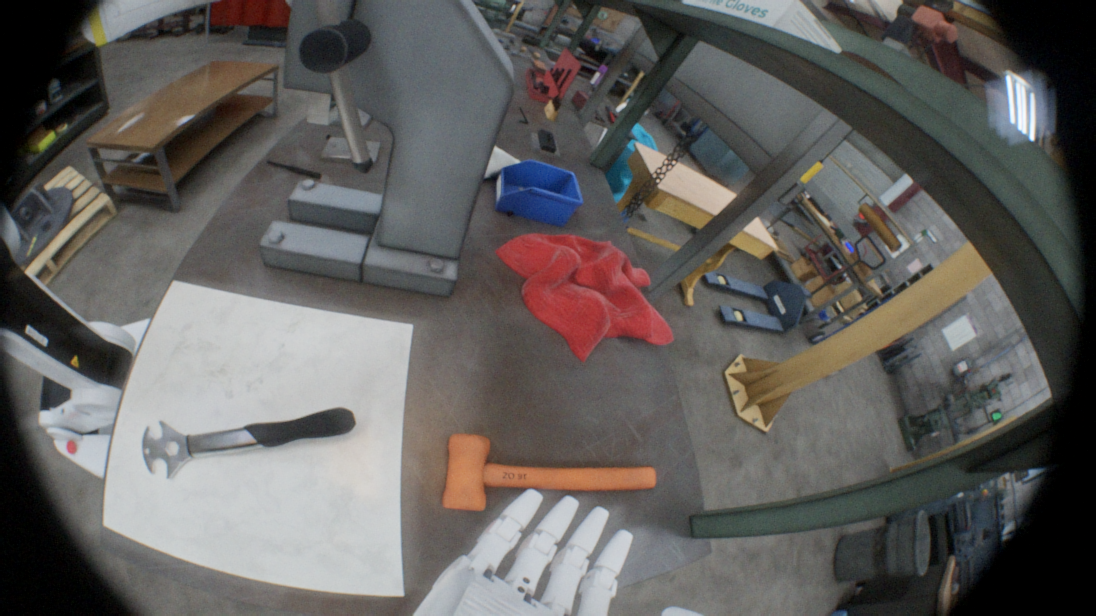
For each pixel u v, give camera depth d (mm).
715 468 1487
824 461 1876
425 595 217
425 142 285
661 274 822
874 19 2768
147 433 174
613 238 706
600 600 106
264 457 236
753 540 1259
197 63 1783
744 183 5787
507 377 415
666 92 6288
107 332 337
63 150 675
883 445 2501
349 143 233
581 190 782
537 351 457
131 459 149
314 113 259
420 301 430
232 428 226
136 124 747
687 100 876
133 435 164
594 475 345
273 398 276
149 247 923
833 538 1419
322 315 356
